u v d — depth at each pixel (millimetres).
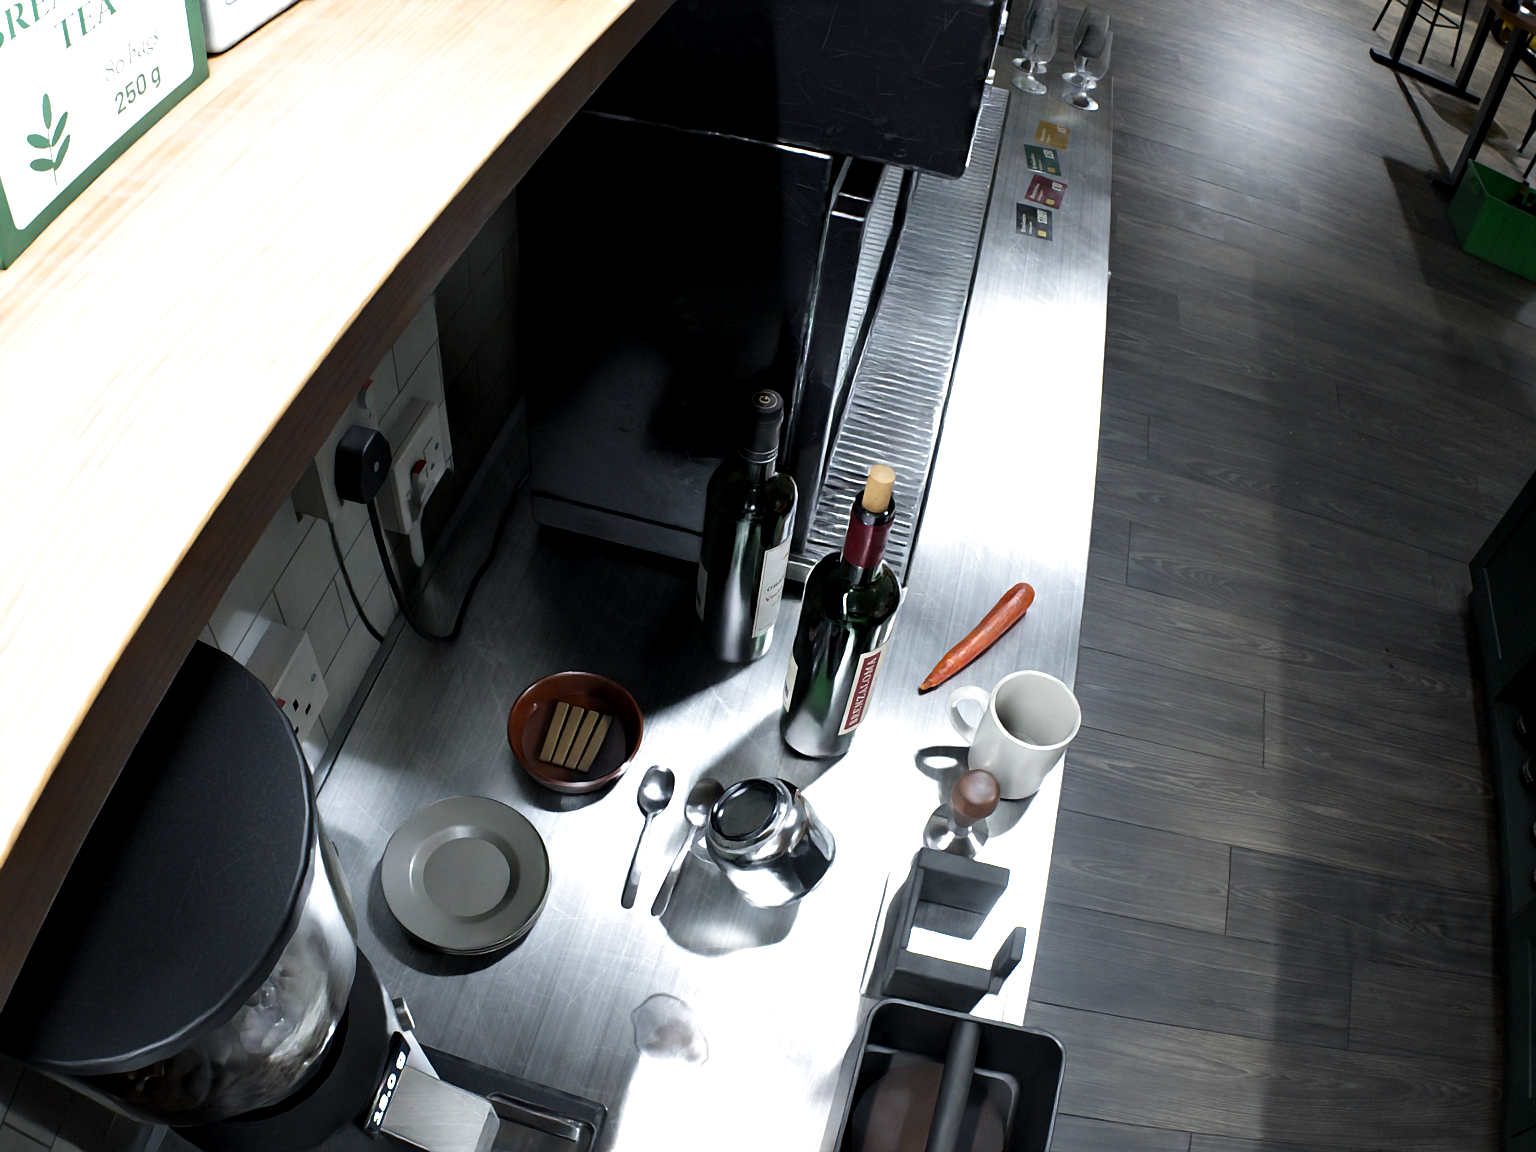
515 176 416
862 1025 824
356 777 1006
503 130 395
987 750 1020
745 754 1060
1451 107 4571
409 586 1129
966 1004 903
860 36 706
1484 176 3614
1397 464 2812
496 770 1026
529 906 923
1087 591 2429
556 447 1089
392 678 1072
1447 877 2067
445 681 1076
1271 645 2389
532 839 960
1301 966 1938
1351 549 2595
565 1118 815
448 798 972
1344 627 2442
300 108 401
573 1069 871
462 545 1174
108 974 345
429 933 899
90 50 334
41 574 260
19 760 229
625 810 1015
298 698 860
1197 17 4615
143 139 387
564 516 1163
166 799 386
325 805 986
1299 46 4631
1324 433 2845
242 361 311
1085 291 1540
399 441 977
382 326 348
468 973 910
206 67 412
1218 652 2363
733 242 864
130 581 262
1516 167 4286
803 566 1147
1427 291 3394
